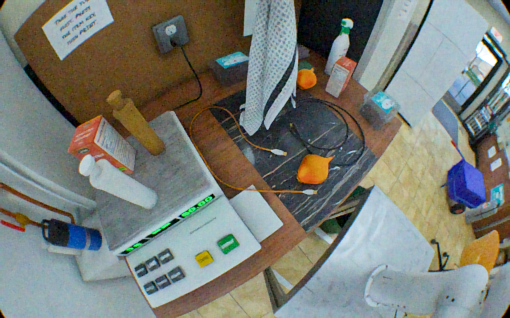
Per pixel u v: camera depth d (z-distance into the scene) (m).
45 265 0.145
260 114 0.433
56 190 0.228
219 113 0.514
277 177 0.419
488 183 0.767
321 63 0.660
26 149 0.132
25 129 0.131
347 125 0.489
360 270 0.309
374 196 0.395
